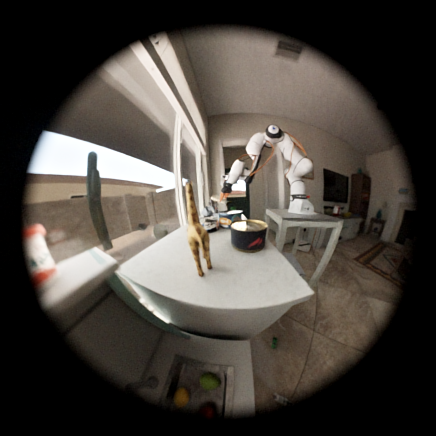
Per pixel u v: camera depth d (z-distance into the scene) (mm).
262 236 146
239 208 2621
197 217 131
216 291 82
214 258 147
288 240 1394
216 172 1238
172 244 207
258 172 2243
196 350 92
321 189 1028
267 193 2237
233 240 172
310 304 340
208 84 355
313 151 849
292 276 81
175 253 165
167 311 117
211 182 1291
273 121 824
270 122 843
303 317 278
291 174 447
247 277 98
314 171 967
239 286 86
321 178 968
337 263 549
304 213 409
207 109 776
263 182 2278
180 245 201
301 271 461
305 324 225
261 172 2230
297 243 698
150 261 131
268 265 113
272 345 186
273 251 146
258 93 442
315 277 340
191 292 80
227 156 2211
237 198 2542
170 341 103
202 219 323
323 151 783
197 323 117
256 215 2613
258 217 2622
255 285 84
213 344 112
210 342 118
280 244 397
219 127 994
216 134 1042
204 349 97
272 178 1871
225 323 98
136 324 74
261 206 2517
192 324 129
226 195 665
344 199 863
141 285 76
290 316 330
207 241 100
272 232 2043
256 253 149
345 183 762
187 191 134
